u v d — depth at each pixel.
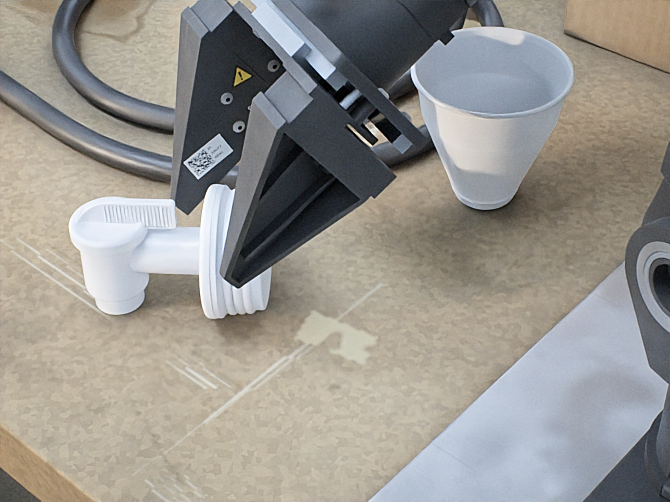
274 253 0.583
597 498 0.522
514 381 0.586
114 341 0.624
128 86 0.793
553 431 0.563
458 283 0.651
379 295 0.645
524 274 0.656
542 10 0.854
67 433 0.579
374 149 0.714
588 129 0.751
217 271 0.594
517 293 0.645
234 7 0.573
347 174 0.555
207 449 0.571
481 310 0.636
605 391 0.580
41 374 0.608
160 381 0.603
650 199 0.700
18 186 0.718
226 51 0.589
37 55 0.822
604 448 0.555
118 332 0.628
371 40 0.551
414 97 0.779
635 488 0.526
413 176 0.719
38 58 0.819
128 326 0.631
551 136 0.746
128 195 0.710
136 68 0.808
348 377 0.603
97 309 0.641
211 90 0.598
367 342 0.620
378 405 0.589
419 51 0.568
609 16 0.799
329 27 0.549
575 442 0.558
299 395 0.595
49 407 0.592
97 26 0.848
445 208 0.697
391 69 0.563
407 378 0.602
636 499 0.522
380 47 0.553
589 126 0.753
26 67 0.811
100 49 0.826
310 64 0.543
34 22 0.853
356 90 0.536
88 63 0.814
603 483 0.528
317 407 0.589
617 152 0.733
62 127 0.739
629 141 0.741
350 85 0.596
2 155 0.741
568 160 0.728
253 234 0.579
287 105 0.529
